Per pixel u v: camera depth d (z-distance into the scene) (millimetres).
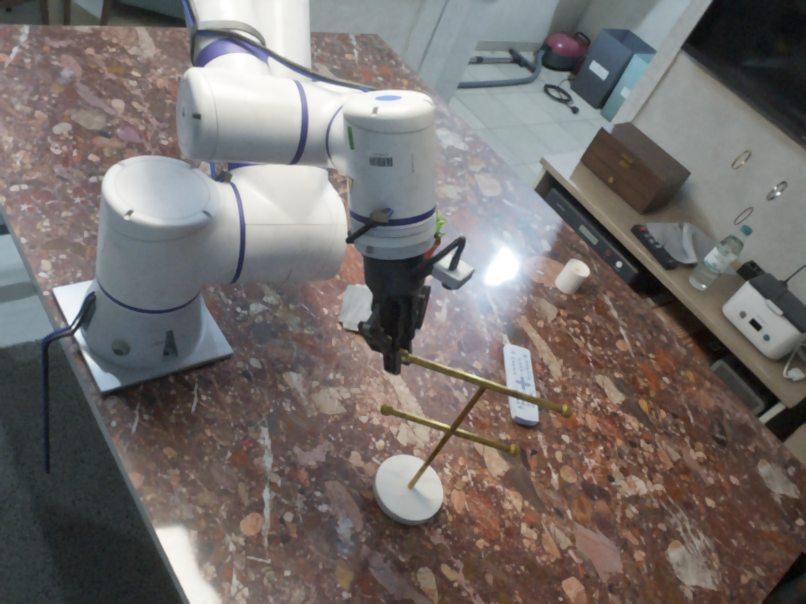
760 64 1889
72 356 1034
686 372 1588
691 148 2156
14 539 1543
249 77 737
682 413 1479
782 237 2009
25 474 1644
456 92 4050
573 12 4963
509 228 1731
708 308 1827
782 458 1501
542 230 1784
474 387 1302
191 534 916
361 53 2110
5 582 1471
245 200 979
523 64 4714
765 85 1892
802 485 1462
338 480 1056
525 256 1671
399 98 709
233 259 972
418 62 2951
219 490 973
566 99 4521
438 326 1382
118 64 1598
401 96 718
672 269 1899
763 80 1893
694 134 2138
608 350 1535
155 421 1010
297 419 1105
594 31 5006
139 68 1618
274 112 733
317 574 942
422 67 3047
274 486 1009
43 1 2817
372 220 711
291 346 1205
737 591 1194
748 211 2067
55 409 1791
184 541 906
